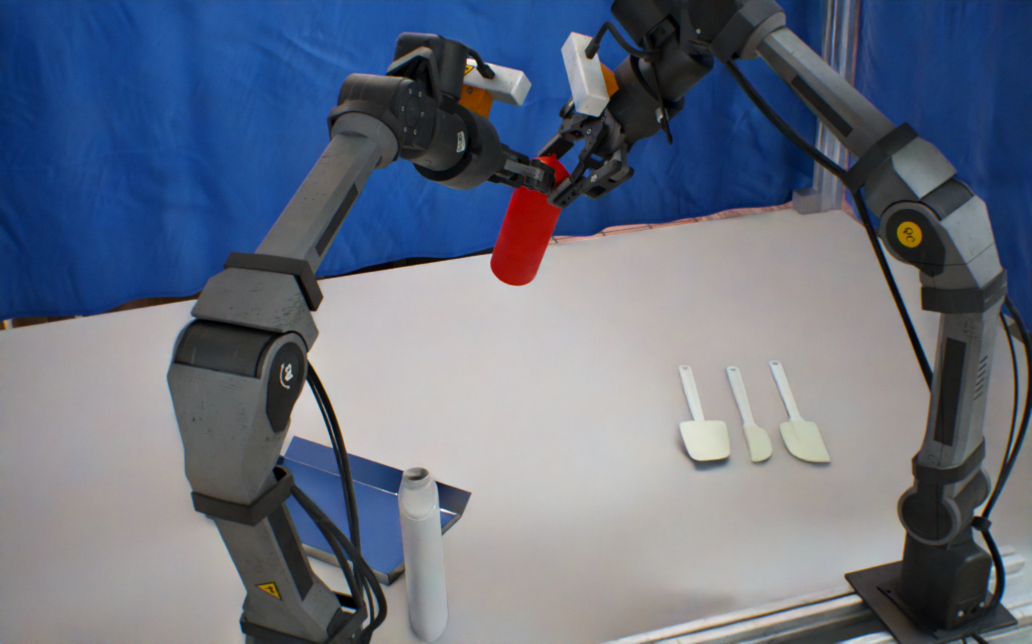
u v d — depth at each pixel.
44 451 1.686
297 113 2.007
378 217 2.138
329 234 1.001
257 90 1.995
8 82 1.863
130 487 1.605
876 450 1.621
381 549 1.473
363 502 1.557
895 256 1.144
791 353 1.851
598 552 1.458
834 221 2.268
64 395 1.816
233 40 1.939
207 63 1.937
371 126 1.047
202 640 1.347
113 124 1.951
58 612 1.393
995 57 1.817
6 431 1.734
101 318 2.029
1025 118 1.798
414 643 1.333
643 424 1.696
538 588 1.406
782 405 1.725
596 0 2.070
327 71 1.990
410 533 1.272
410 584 1.314
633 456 1.629
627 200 2.261
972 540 1.254
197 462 0.942
